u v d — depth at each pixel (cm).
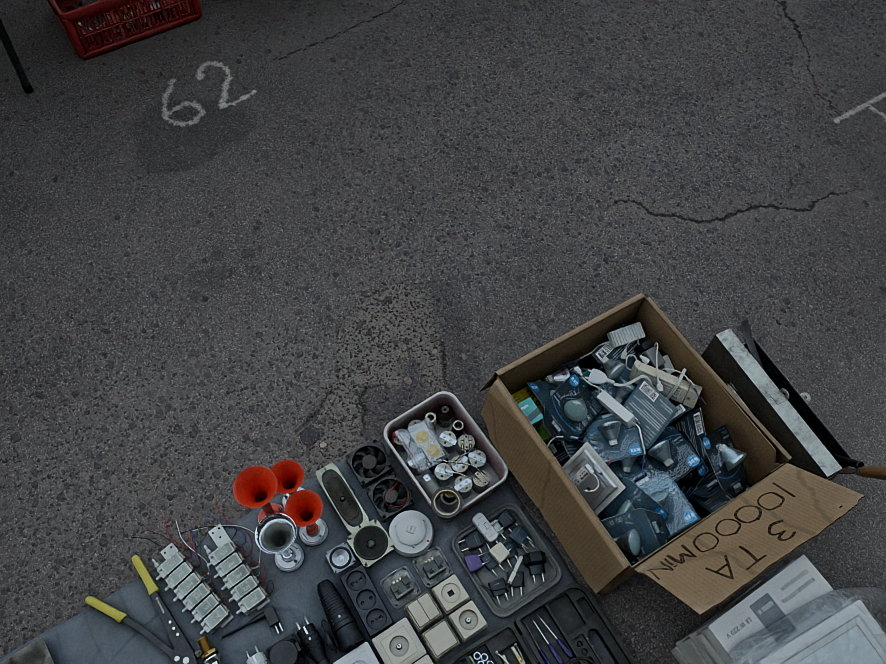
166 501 172.2
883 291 205.6
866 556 170.7
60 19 232.6
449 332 195.5
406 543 164.8
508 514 169.5
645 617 163.0
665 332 170.3
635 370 170.0
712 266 207.9
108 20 233.5
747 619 138.9
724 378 169.2
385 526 170.7
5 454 176.4
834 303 203.2
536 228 212.5
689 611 163.8
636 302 171.0
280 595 162.8
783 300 203.2
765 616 139.3
